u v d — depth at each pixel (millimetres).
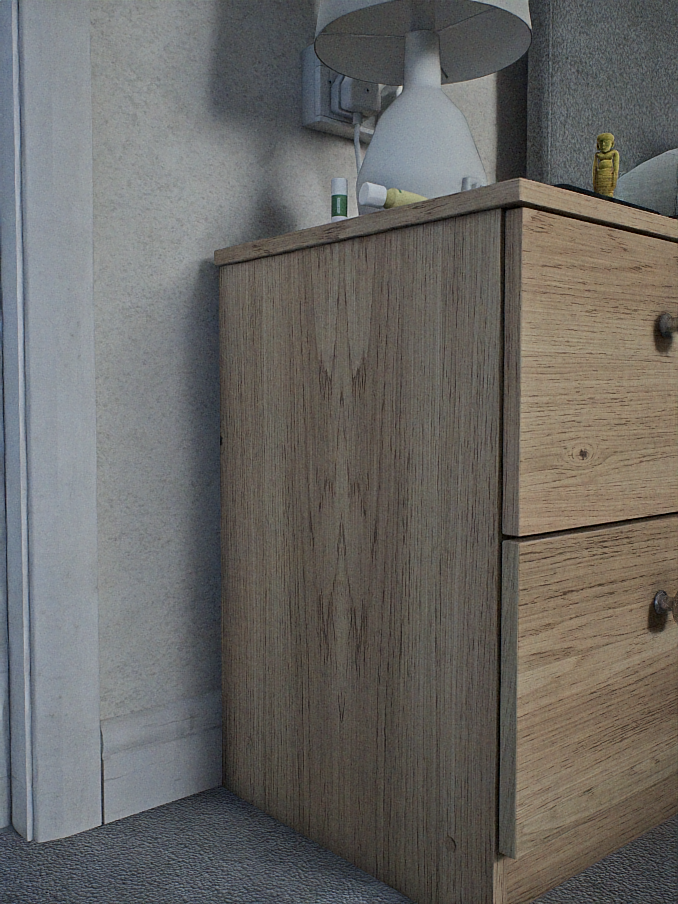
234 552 879
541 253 617
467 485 645
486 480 632
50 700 795
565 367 641
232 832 816
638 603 721
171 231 869
